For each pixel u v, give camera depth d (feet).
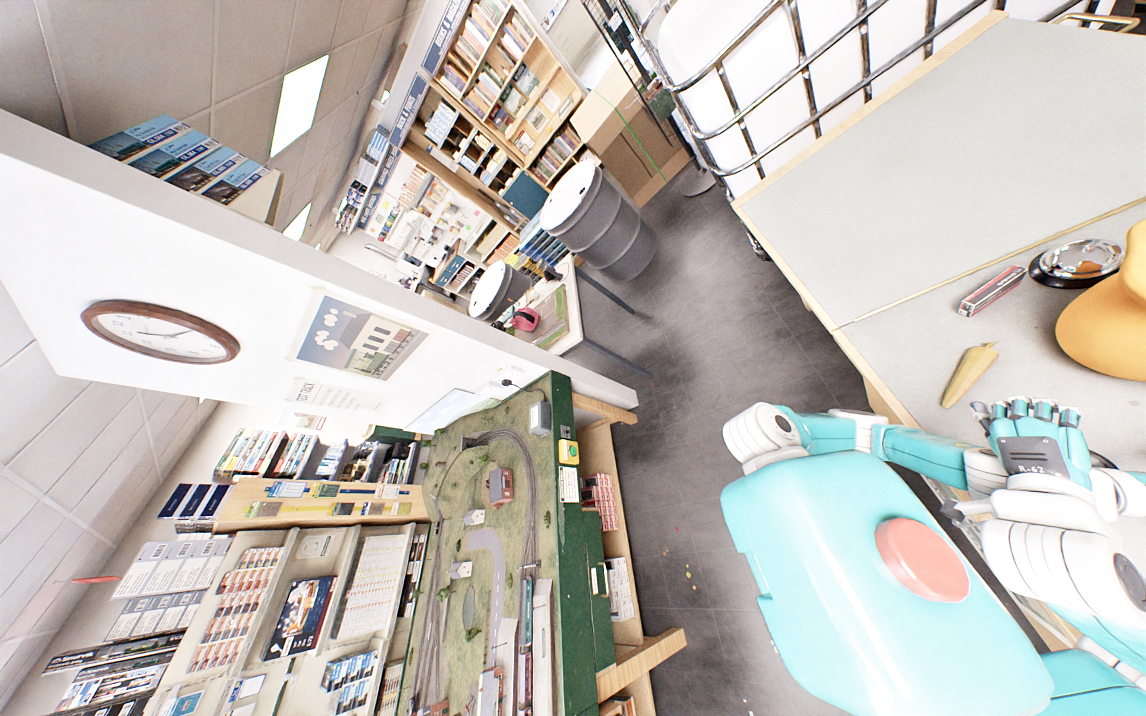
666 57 4.541
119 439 6.081
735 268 6.355
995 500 0.881
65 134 2.550
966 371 1.614
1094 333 1.218
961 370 1.631
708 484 5.125
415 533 9.624
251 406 13.050
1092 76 1.752
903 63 3.283
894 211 2.195
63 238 2.407
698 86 3.554
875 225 2.247
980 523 0.950
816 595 0.620
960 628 0.539
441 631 4.469
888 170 2.326
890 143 2.389
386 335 3.822
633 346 7.600
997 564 0.799
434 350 4.208
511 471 4.741
